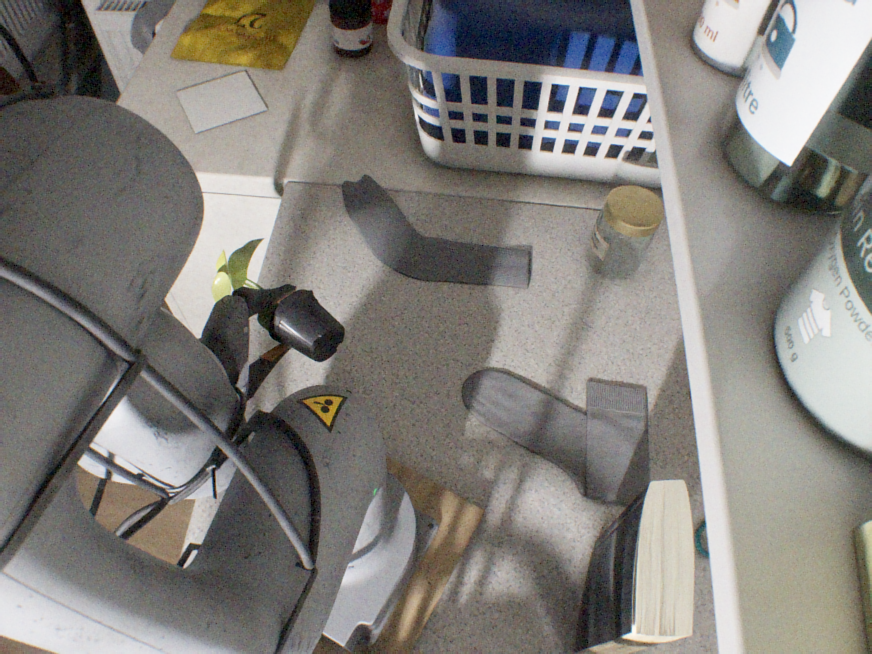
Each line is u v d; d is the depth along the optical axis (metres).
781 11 0.264
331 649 0.540
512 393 0.689
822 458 0.236
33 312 0.177
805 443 0.240
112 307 0.199
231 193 0.877
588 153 0.837
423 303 0.750
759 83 0.283
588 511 0.626
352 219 0.811
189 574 0.267
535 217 0.827
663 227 0.827
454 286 0.764
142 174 0.209
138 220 0.206
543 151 0.815
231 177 0.850
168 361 0.322
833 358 0.221
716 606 0.220
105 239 0.196
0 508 0.167
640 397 0.691
